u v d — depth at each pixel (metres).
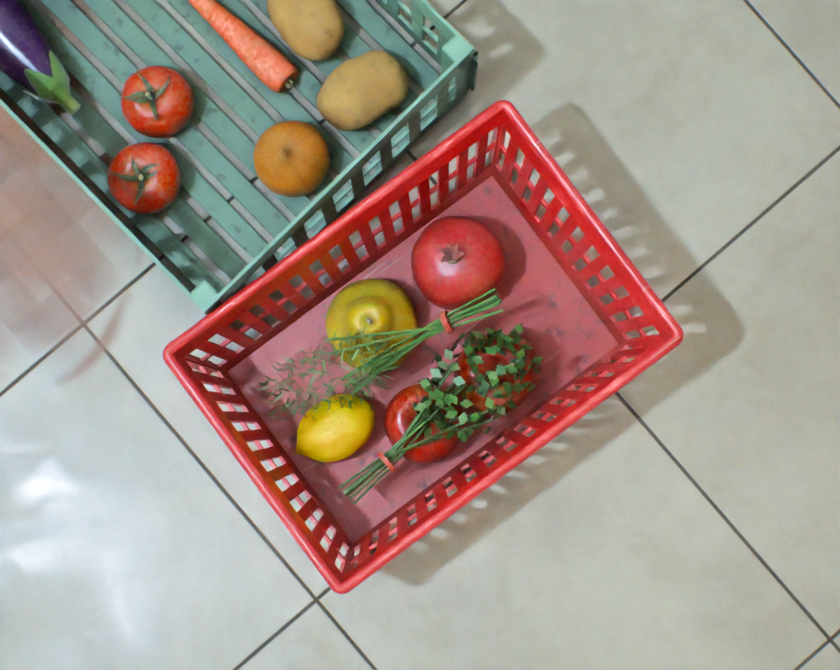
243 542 1.852
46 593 1.849
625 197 1.876
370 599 1.847
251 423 1.821
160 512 1.854
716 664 1.841
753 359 1.863
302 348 1.862
